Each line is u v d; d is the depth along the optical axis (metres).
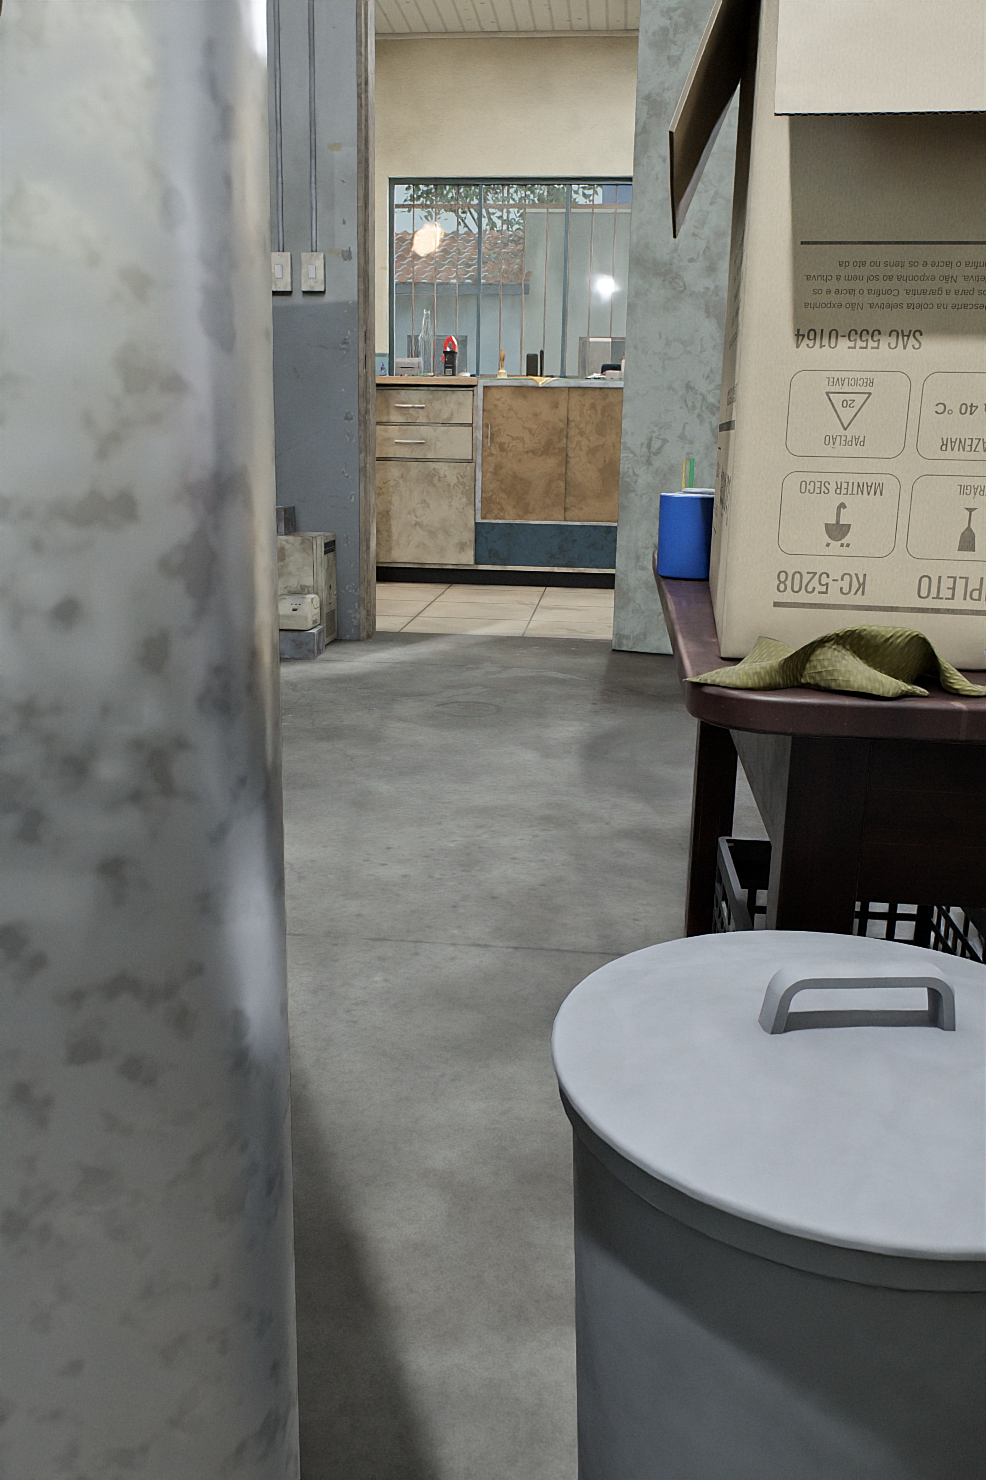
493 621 4.647
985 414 0.801
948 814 0.843
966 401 0.801
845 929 0.861
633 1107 0.549
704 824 1.697
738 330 0.891
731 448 0.913
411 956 1.670
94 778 0.398
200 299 0.383
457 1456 0.853
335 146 3.798
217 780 0.422
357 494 4.060
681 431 3.800
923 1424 0.500
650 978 0.673
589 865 2.036
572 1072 0.583
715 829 1.697
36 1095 0.413
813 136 0.778
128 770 0.403
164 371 0.380
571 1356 0.949
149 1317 0.454
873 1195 0.486
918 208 0.778
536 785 2.493
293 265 3.901
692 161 1.026
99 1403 0.452
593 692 3.402
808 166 0.782
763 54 0.771
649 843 2.151
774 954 0.698
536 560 5.653
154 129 0.362
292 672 3.601
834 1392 0.502
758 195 0.792
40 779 0.390
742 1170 0.503
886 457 0.819
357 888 1.914
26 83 0.343
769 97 0.776
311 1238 1.082
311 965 1.636
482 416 5.521
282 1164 0.492
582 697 3.335
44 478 0.369
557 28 6.649
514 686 3.463
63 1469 0.452
